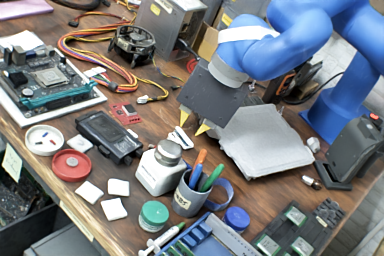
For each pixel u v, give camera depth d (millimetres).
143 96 977
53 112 827
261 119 990
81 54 992
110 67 1004
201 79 808
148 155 753
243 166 859
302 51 724
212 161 891
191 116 981
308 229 823
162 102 984
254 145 912
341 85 1061
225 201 819
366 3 811
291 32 712
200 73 803
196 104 834
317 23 716
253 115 990
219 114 833
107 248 677
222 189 840
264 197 863
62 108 844
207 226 729
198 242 709
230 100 814
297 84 1210
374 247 1374
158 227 701
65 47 988
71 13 1144
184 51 1181
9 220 1556
